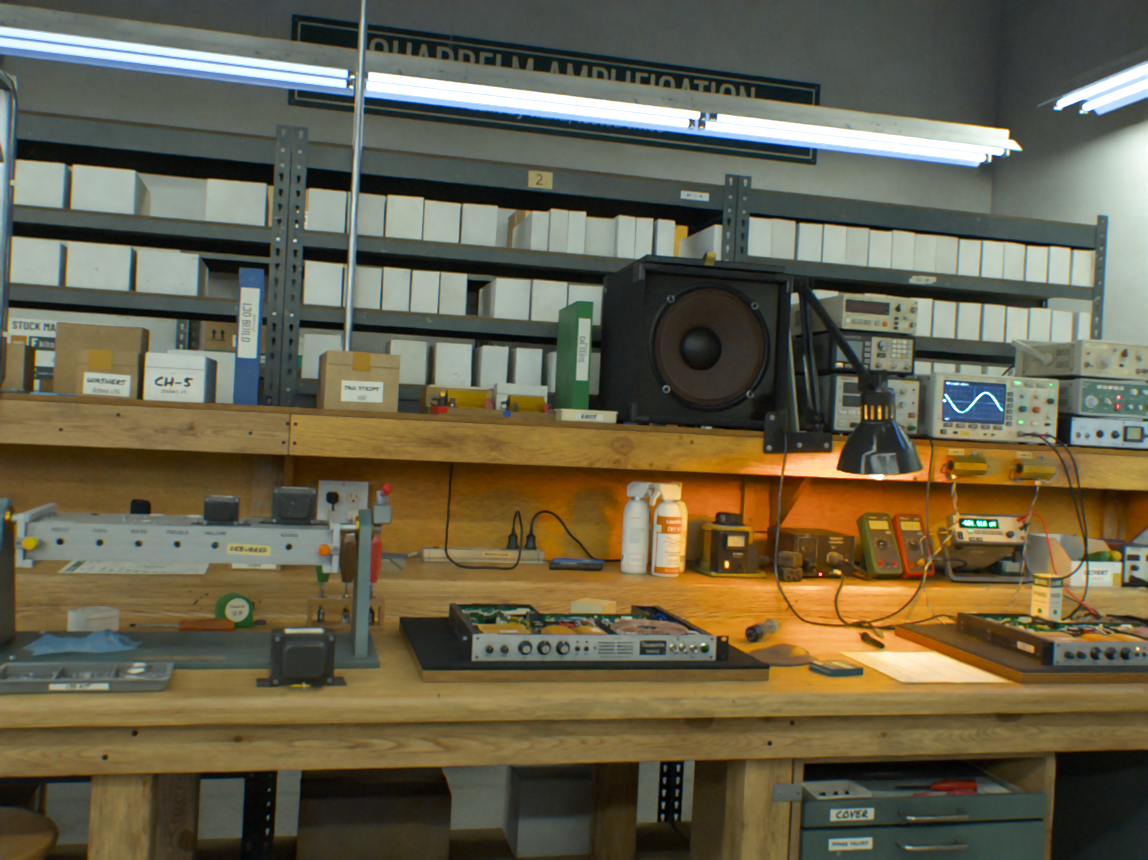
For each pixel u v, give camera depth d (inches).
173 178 179.60
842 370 107.11
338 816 115.77
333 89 151.35
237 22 181.51
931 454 107.35
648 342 102.62
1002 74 213.48
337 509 105.14
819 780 84.41
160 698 64.81
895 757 80.18
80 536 71.68
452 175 116.54
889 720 78.09
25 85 174.14
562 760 72.49
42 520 72.48
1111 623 93.60
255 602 90.48
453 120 190.01
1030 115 204.50
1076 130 191.92
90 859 67.17
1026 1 207.29
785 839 78.03
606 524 113.39
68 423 89.55
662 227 122.22
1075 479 112.05
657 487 103.36
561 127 194.53
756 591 100.92
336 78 150.14
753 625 91.45
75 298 108.04
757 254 125.10
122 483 102.29
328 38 184.82
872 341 107.78
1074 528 126.60
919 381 108.46
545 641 75.02
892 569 108.96
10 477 100.03
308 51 143.53
